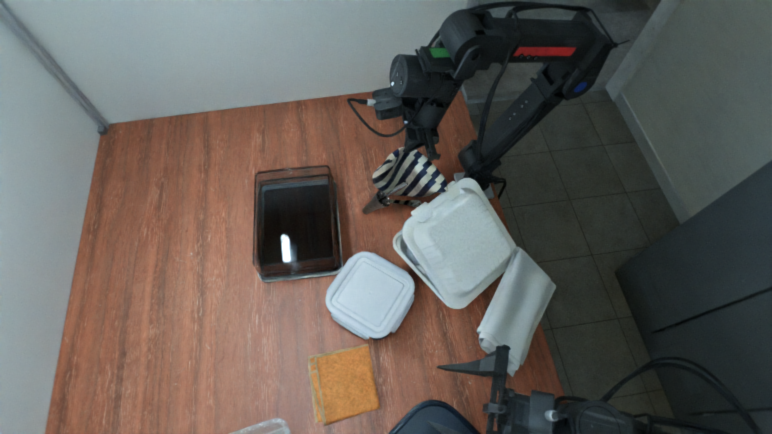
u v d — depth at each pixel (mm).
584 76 688
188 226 967
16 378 720
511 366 773
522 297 820
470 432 572
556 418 432
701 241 1321
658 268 1531
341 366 817
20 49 842
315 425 775
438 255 787
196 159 1057
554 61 659
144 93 1042
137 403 790
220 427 772
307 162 1054
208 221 974
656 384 1621
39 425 754
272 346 841
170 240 950
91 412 781
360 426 774
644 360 1664
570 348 1686
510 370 778
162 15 870
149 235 956
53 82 932
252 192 1011
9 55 810
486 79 2387
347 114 1128
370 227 968
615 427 465
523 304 815
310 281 906
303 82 1098
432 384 809
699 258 1337
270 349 839
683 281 1417
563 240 1912
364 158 1060
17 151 798
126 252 936
